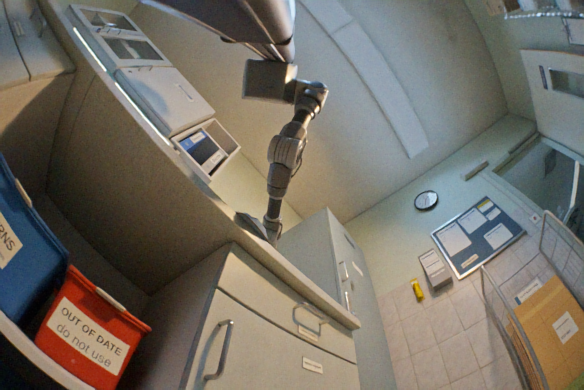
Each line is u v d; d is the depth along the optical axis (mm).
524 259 933
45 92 240
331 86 1925
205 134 1266
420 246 1738
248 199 1913
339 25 1548
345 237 1770
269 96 705
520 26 782
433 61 1675
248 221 554
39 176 406
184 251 579
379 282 1780
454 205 1739
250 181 2131
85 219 542
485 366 715
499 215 1286
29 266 187
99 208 514
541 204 2792
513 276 910
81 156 423
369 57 1694
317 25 1607
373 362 900
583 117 567
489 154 1740
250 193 2002
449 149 2168
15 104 163
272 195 708
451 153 2191
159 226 535
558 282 590
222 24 218
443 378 853
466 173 1787
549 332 478
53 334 171
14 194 188
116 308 306
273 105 2042
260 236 580
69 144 401
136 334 315
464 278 1239
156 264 621
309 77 1888
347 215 2688
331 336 646
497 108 1807
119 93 365
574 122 703
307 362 478
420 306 1353
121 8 1185
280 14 202
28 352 85
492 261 1139
